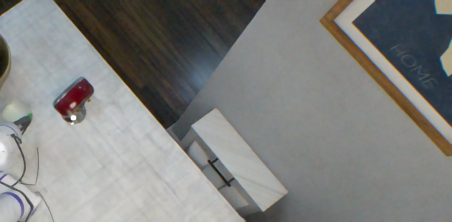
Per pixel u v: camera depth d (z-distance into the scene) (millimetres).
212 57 2695
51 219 1738
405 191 1385
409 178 1343
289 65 1465
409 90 1159
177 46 2706
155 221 1739
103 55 2693
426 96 1131
